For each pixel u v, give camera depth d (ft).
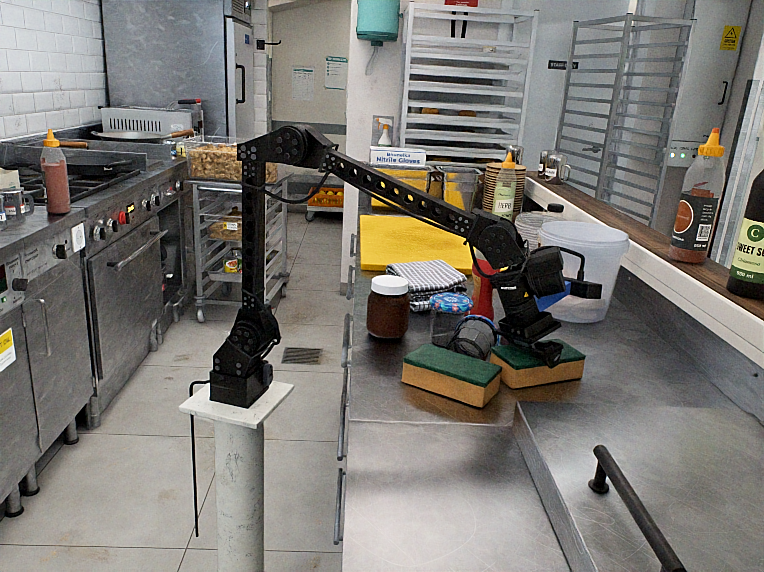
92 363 7.669
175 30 12.706
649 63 12.084
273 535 6.372
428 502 2.475
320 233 18.494
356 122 12.270
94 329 7.600
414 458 2.756
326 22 19.130
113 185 8.971
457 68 10.562
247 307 3.983
